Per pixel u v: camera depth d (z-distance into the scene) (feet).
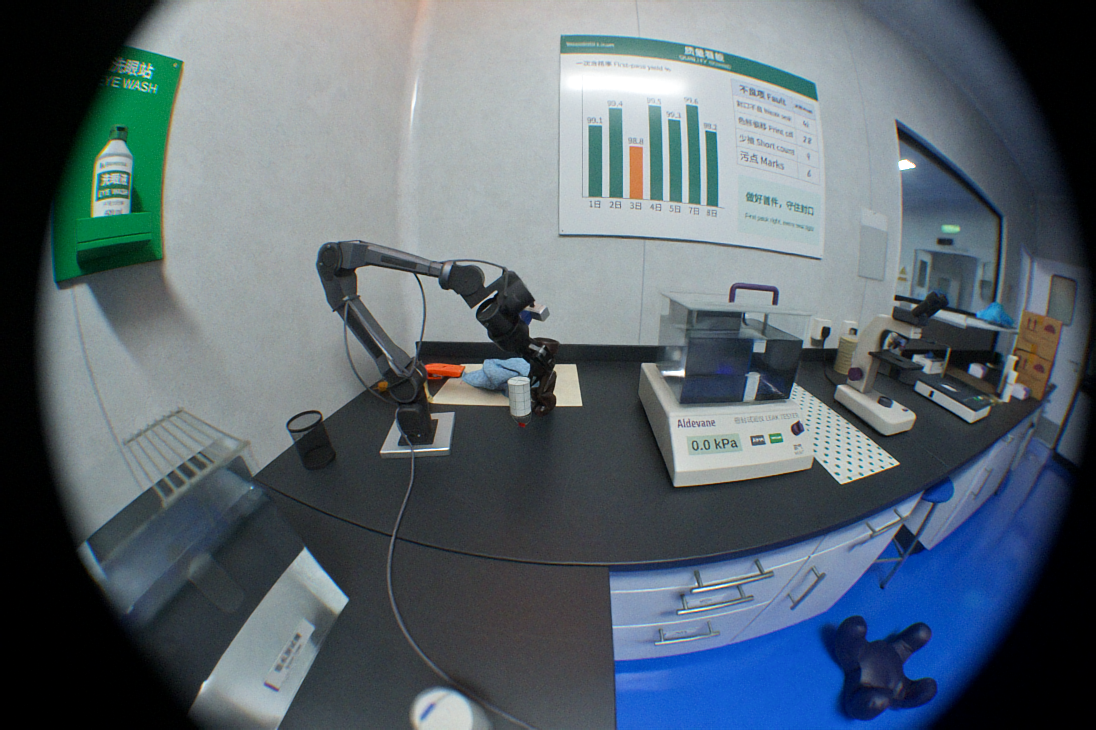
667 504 1.371
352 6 1.206
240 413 1.159
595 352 3.475
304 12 0.818
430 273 1.565
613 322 3.418
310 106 1.361
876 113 2.145
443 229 3.185
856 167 2.520
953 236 6.557
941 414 1.548
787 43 2.073
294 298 1.668
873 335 1.843
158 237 0.521
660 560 1.044
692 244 3.098
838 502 1.114
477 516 1.297
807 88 2.247
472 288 1.614
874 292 3.024
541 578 0.981
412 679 0.492
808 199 2.748
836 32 1.779
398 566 0.940
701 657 1.924
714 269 3.163
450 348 3.557
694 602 1.407
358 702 0.344
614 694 0.510
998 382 1.679
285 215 1.460
